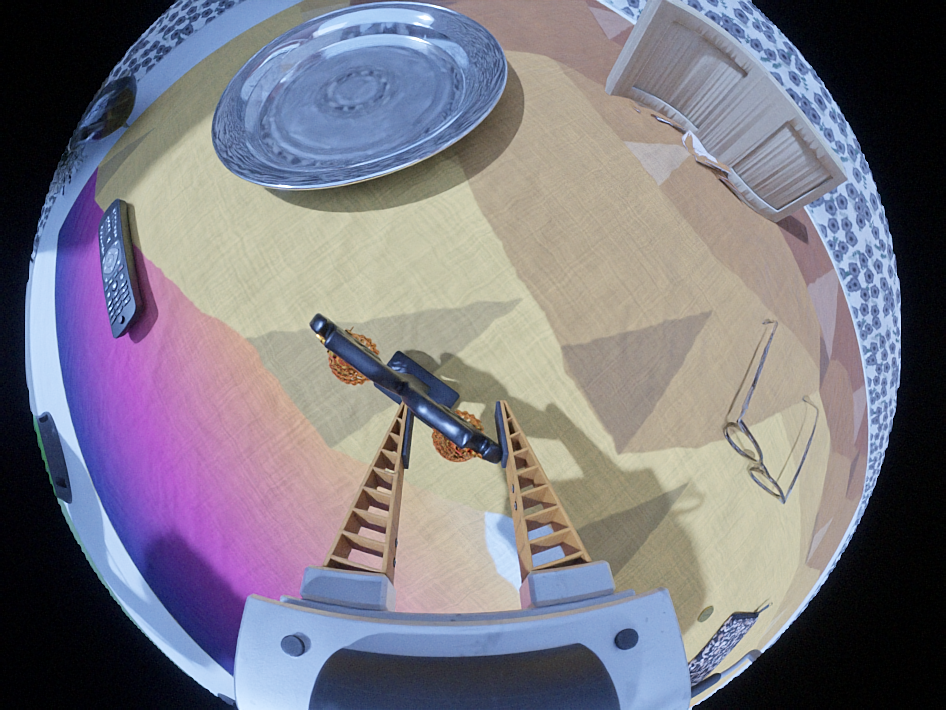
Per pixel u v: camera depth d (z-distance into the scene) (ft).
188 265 0.750
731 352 0.798
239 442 0.691
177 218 0.770
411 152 0.715
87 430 0.632
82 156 0.729
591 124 0.887
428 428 0.727
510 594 0.670
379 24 0.868
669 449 0.746
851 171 0.521
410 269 0.780
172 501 0.643
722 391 0.778
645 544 0.703
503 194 0.824
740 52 0.466
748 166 0.769
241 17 0.973
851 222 0.691
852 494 0.741
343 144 0.824
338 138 0.827
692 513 0.720
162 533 0.617
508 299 0.781
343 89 0.860
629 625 0.170
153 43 0.700
